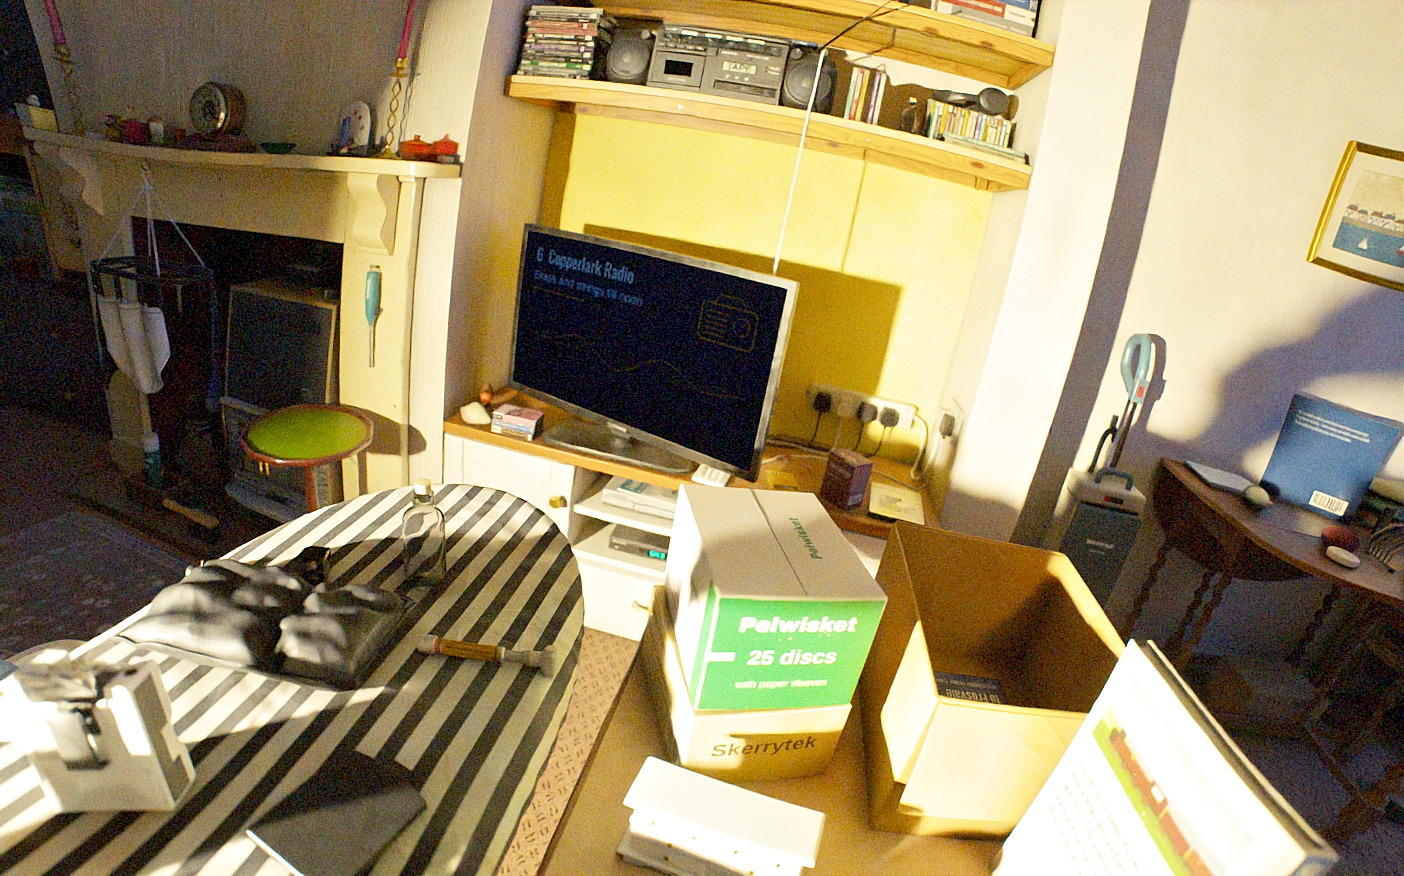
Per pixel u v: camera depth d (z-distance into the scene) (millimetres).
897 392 1819
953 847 446
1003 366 1412
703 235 1763
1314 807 1345
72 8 1323
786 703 466
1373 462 1386
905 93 1564
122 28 1320
